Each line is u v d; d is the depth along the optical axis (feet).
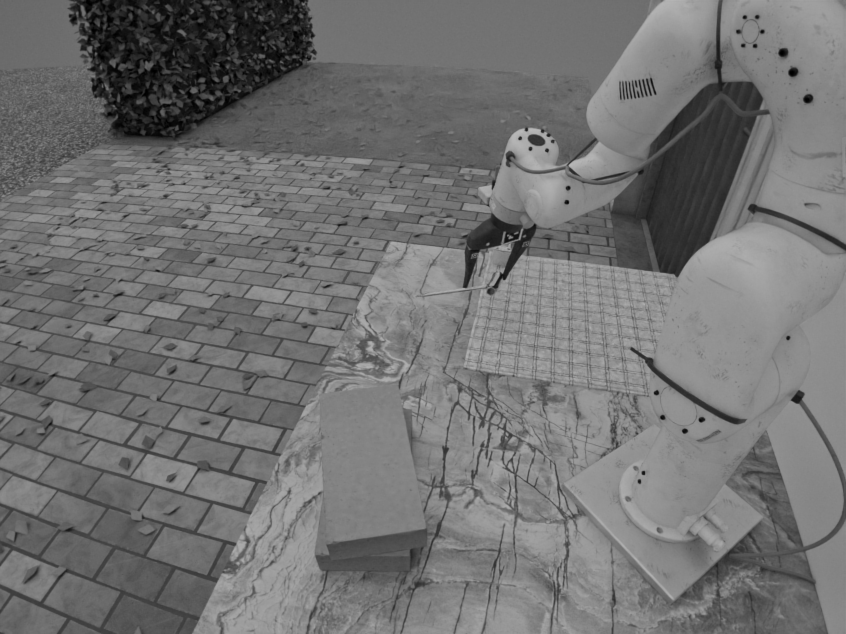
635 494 2.095
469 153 11.545
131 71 11.504
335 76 17.474
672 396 1.422
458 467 2.353
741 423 1.325
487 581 1.938
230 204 9.650
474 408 2.632
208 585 4.113
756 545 2.007
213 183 10.442
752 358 1.185
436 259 3.739
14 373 6.026
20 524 4.430
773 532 2.048
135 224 9.106
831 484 1.885
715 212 5.664
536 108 14.257
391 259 3.742
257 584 1.924
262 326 6.779
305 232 8.741
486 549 2.041
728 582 1.894
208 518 4.602
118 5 10.498
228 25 13.879
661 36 1.366
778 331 1.130
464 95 15.376
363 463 2.019
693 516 1.919
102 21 11.046
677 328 1.343
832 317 2.052
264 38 15.657
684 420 1.410
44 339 6.586
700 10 1.302
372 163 11.101
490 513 2.168
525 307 3.268
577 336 3.046
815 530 1.929
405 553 1.880
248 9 14.791
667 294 3.376
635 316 3.192
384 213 9.263
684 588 1.836
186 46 12.462
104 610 3.902
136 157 11.794
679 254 6.854
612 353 2.927
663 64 1.407
